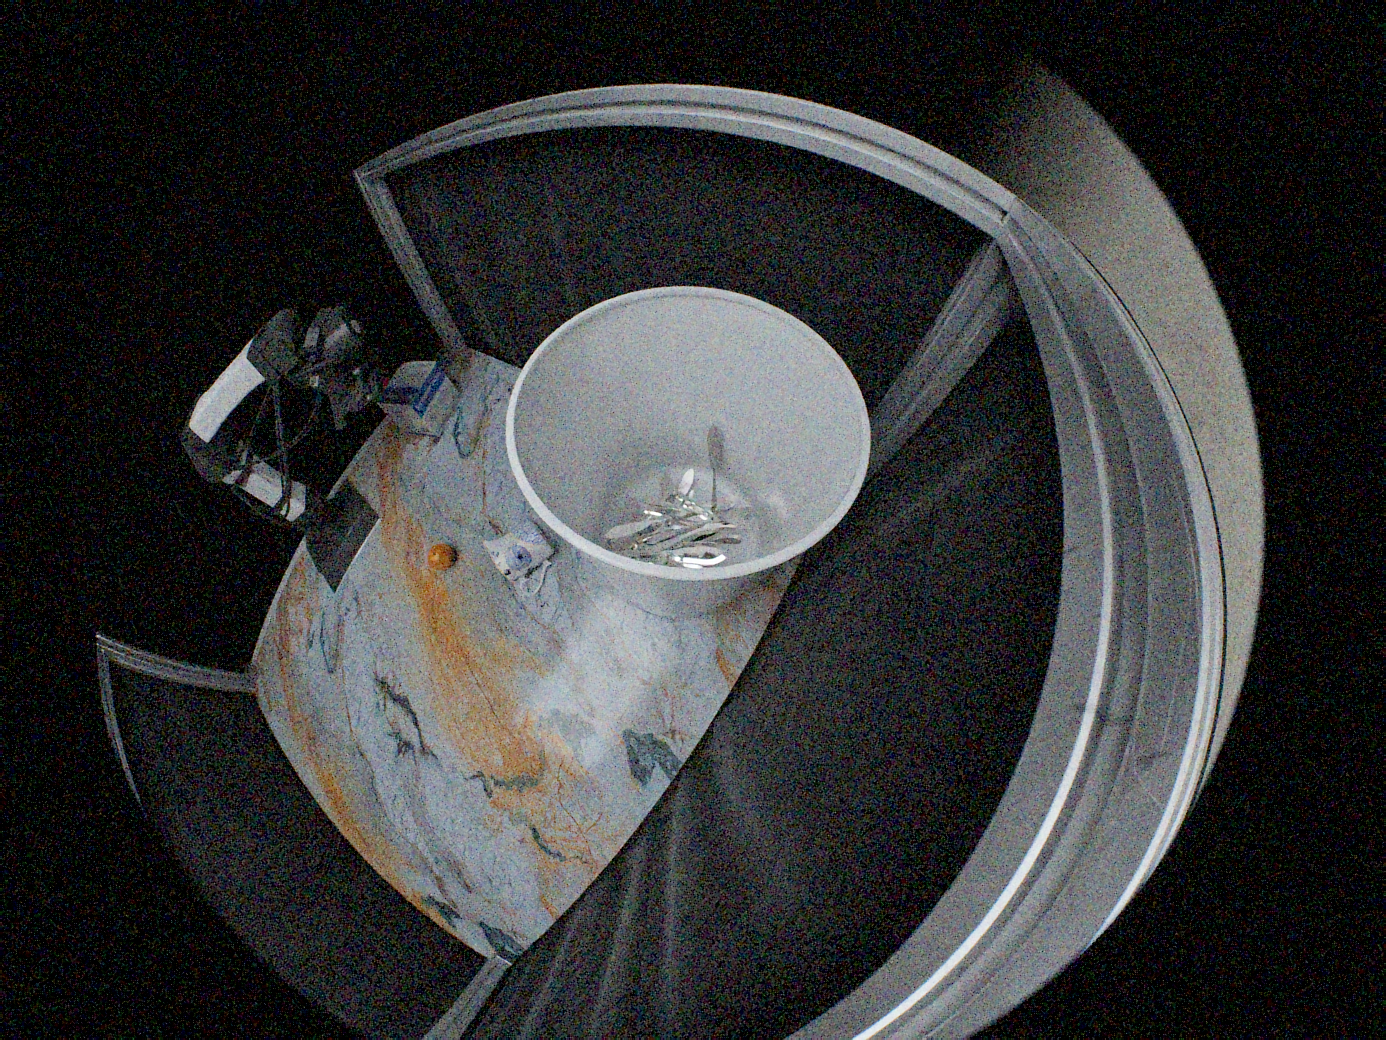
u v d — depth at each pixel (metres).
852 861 0.095
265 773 0.322
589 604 0.573
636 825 0.446
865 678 0.220
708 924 0.133
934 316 0.240
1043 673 0.077
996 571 0.131
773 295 0.334
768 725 0.321
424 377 0.604
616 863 0.510
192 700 0.229
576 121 0.176
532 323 0.611
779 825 0.164
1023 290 0.085
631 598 0.448
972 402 0.227
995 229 0.111
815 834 0.130
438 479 0.659
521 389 0.274
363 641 0.540
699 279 0.366
